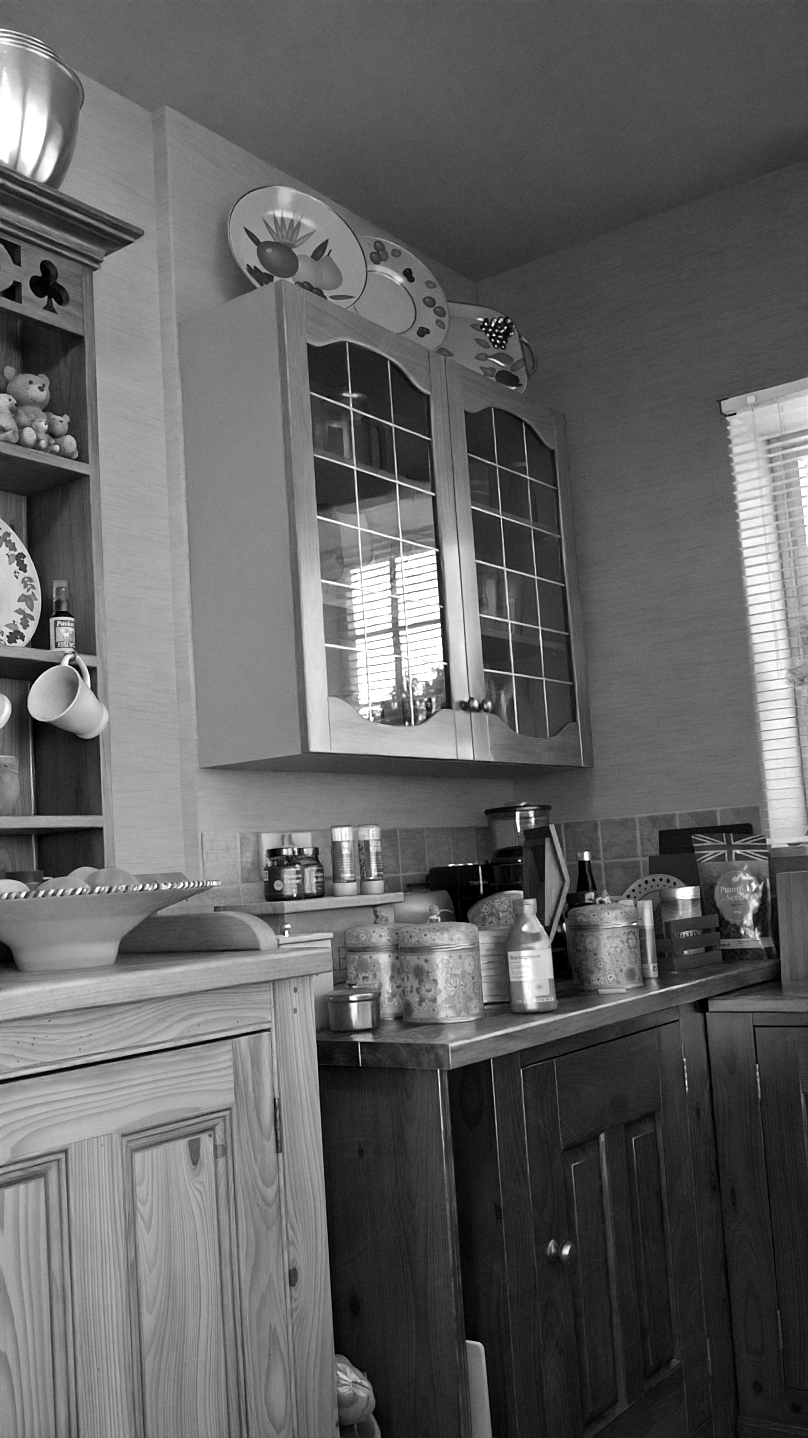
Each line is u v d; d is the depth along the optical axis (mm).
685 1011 2415
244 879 2466
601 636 3159
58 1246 1422
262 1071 1699
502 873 2665
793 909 2670
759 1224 2392
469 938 2005
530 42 2437
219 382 2433
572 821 3175
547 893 2177
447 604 2652
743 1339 2397
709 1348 2320
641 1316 2164
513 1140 1908
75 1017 1470
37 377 2076
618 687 3125
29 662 1976
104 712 2016
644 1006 2207
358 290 2618
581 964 2343
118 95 2510
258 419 2369
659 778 3049
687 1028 2413
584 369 3226
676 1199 2297
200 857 2389
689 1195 2340
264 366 2367
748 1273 2399
